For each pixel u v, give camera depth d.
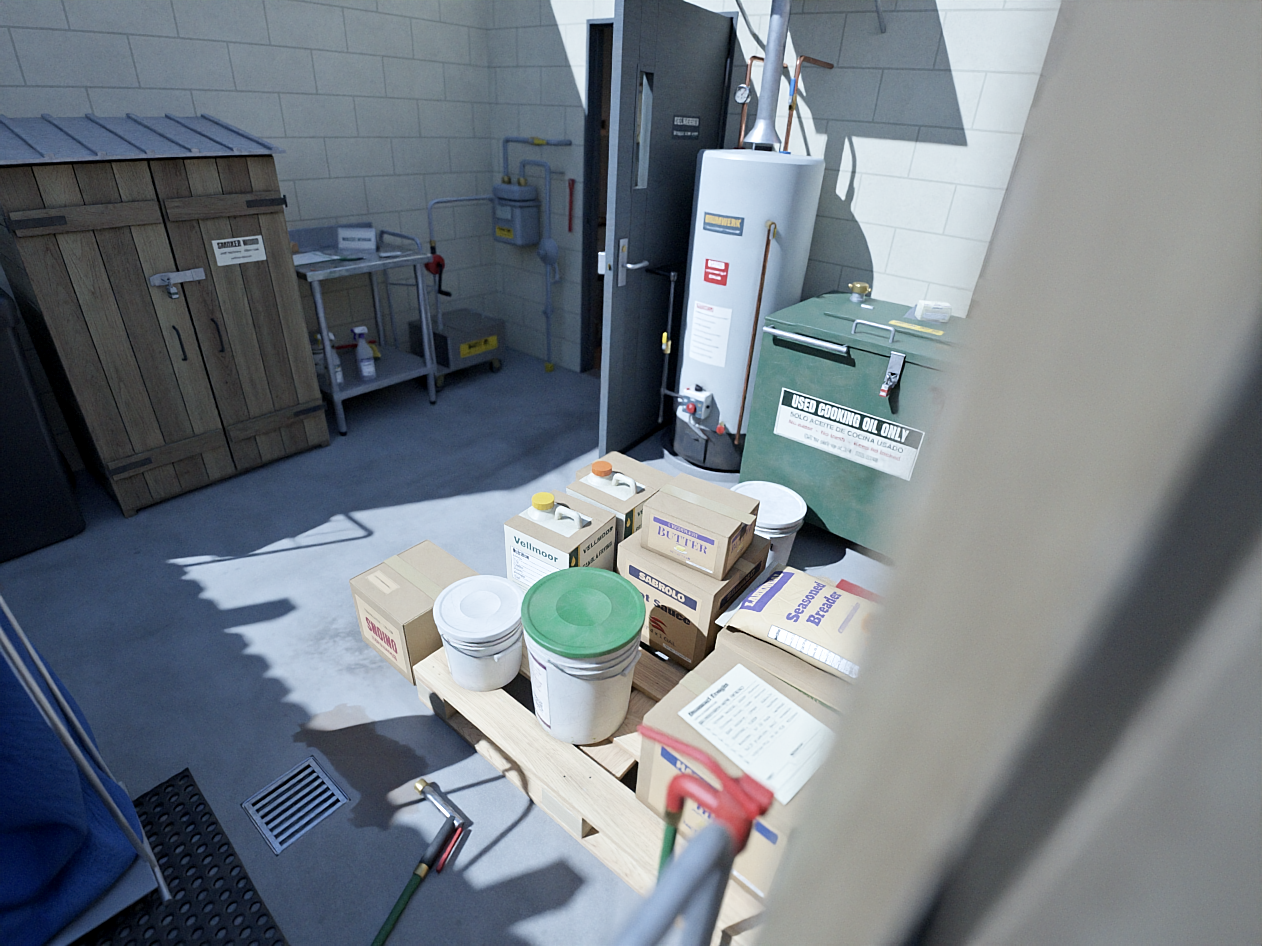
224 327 2.570
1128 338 0.116
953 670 0.167
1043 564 0.142
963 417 0.141
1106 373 0.121
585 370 4.270
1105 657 0.291
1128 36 0.100
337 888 1.374
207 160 2.305
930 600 0.163
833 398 2.320
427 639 1.859
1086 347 0.121
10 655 0.995
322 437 3.114
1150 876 0.150
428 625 1.841
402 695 1.857
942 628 0.164
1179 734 0.172
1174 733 0.176
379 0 3.147
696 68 2.670
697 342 2.852
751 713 1.326
